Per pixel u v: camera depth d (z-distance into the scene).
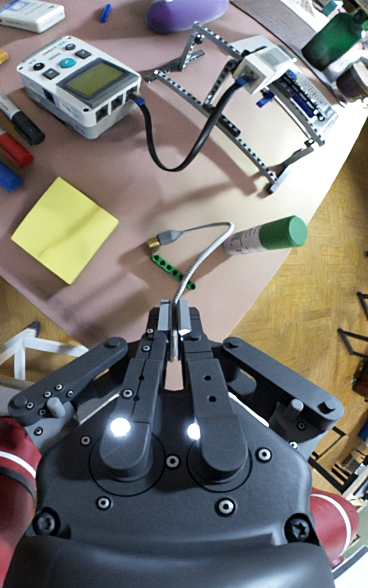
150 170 0.199
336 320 1.226
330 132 0.243
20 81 0.153
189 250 0.216
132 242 0.204
